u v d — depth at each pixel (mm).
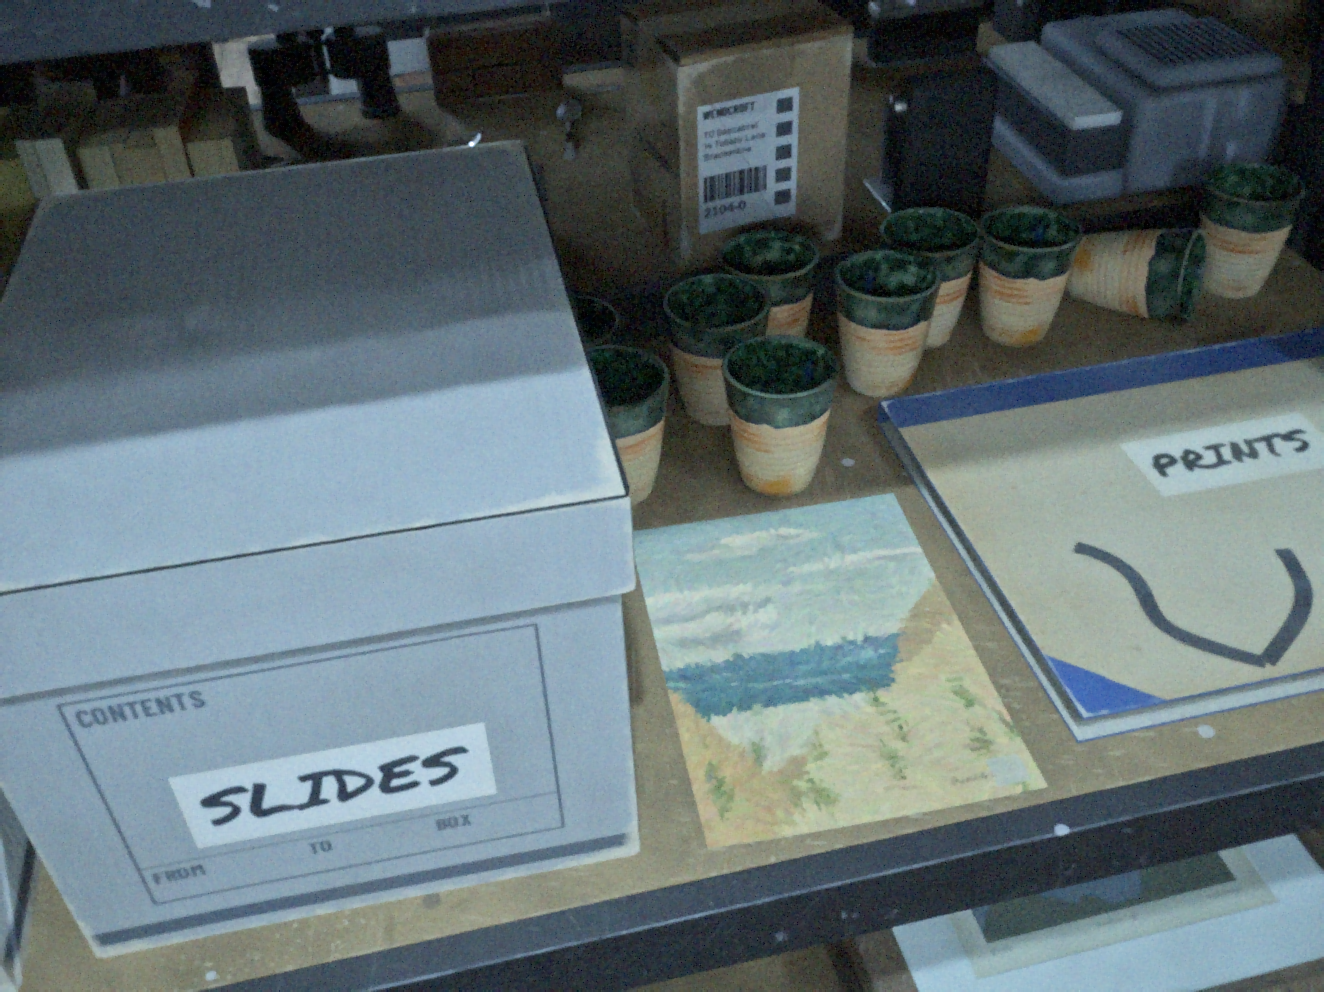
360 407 616
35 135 1052
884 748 773
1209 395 1005
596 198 1363
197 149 1073
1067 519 895
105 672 555
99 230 772
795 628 853
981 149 1227
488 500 557
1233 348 1055
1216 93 1246
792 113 1176
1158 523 889
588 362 656
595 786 678
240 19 363
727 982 1221
